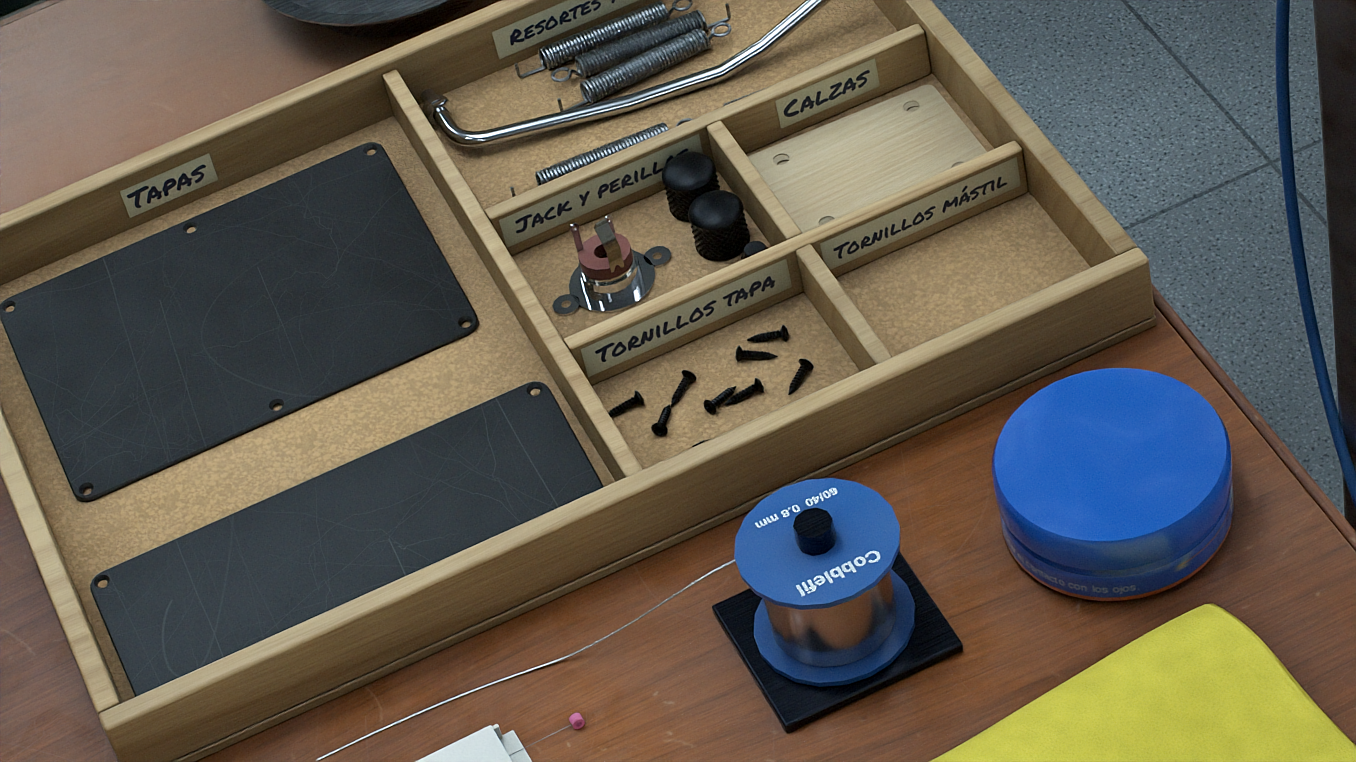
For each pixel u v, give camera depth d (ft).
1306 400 6.910
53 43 4.339
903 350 3.646
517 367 3.736
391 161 4.019
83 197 3.965
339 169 3.965
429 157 3.925
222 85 4.212
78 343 3.851
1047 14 7.902
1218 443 3.367
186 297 3.872
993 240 3.739
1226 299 7.152
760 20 4.077
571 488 3.574
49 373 3.828
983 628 3.383
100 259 3.928
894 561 3.448
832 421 3.518
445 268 3.845
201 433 3.742
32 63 4.318
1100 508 3.336
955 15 7.958
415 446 3.629
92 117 4.216
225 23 4.300
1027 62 7.796
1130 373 3.455
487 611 3.483
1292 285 7.145
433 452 3.622
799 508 3.352
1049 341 3.577
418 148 3.985
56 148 4.186
